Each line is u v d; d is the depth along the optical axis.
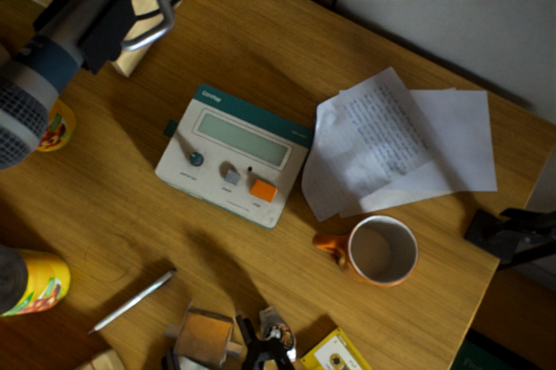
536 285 1.286
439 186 0.593
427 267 0.571
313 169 0.595
